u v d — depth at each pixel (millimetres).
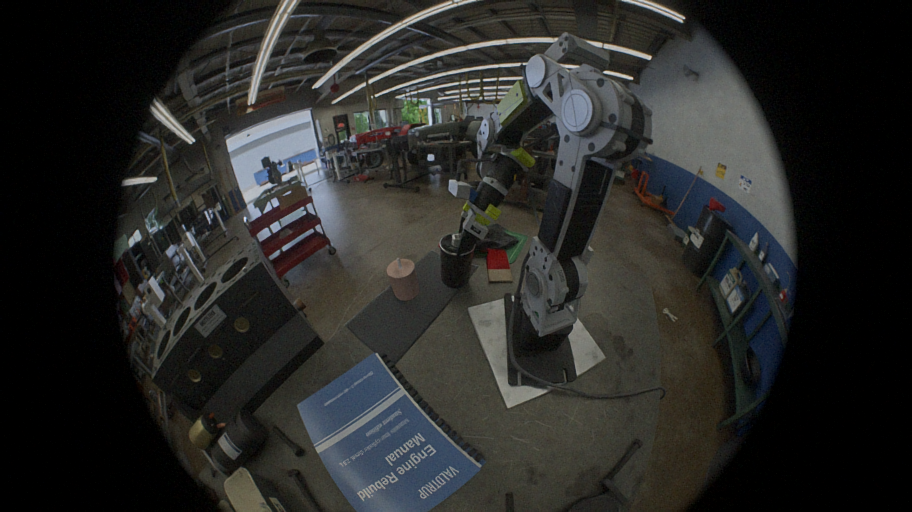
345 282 1741
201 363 143
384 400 267
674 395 602
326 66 4757
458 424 251
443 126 4608
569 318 288
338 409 245
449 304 453
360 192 4035
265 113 4875
